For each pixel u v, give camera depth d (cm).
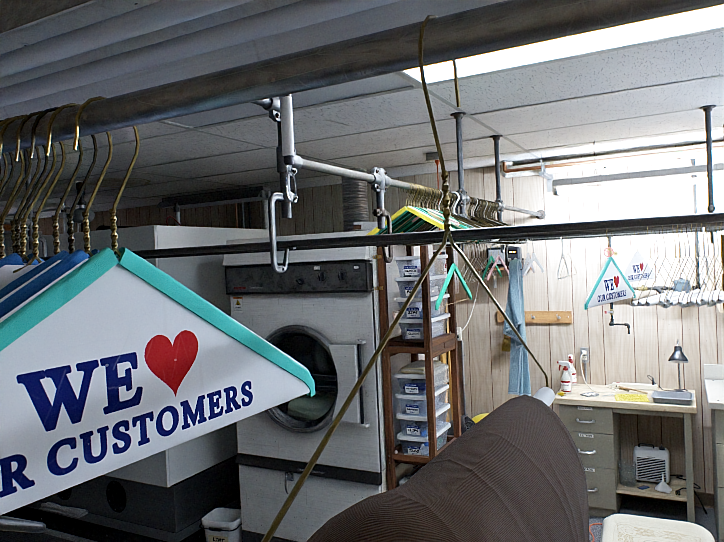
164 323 39.6
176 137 312.0
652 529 296.3
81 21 78.6
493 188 465.9
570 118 309.4
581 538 31.4
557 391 448.8
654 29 188.4
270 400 49.3
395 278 325.3
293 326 339.9
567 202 440.6
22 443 30.8
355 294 325.1
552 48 201.7
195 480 391.9
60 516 412.4
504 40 24.5
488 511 23.2
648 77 241.2
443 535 19.5
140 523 390.0
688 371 407.7
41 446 31.7
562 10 23.1
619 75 236.4
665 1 21.6
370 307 321.1
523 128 329.8
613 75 236.0
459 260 480.9
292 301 344.6
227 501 418.3
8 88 92.6
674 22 183.2
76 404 33.7
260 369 48.4
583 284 437.4
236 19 78.1
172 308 40.3
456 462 26.1
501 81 237.6
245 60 82.4
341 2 64.8
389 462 326.2
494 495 24.7
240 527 374.4
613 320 421.9
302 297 341.3
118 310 36.4
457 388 347.7
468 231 136.6
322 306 335.2
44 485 31.7
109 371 35.7
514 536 23.5
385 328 324.4
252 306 358.3
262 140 329.4
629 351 424.6
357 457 328.2
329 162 413.3
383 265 323.7
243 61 82.6
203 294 403.5
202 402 42.4
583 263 436.9
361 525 18.8
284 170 157.5
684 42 201.3
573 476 33.4
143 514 388.4
